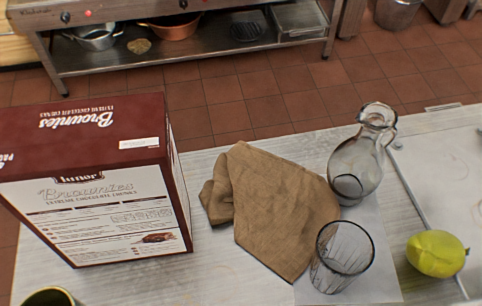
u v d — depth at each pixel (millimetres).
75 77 2134
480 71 2162
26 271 626
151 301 599
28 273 625
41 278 620
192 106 2011
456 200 688
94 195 455
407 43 2300
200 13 2059
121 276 622
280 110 1995
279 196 671
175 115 1975
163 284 614
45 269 628
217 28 2120
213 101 2031
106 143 423
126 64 1954
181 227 560
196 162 749
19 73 2152
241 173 692
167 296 604
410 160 737
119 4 1650
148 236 568
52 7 1600
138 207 494
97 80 2121
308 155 759
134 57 1984
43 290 517
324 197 698
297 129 1923
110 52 2006
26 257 640
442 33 2354
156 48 2025
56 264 633
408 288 611
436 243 541
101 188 445
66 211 475
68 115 446
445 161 736
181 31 1986
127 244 580
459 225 660
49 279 619
